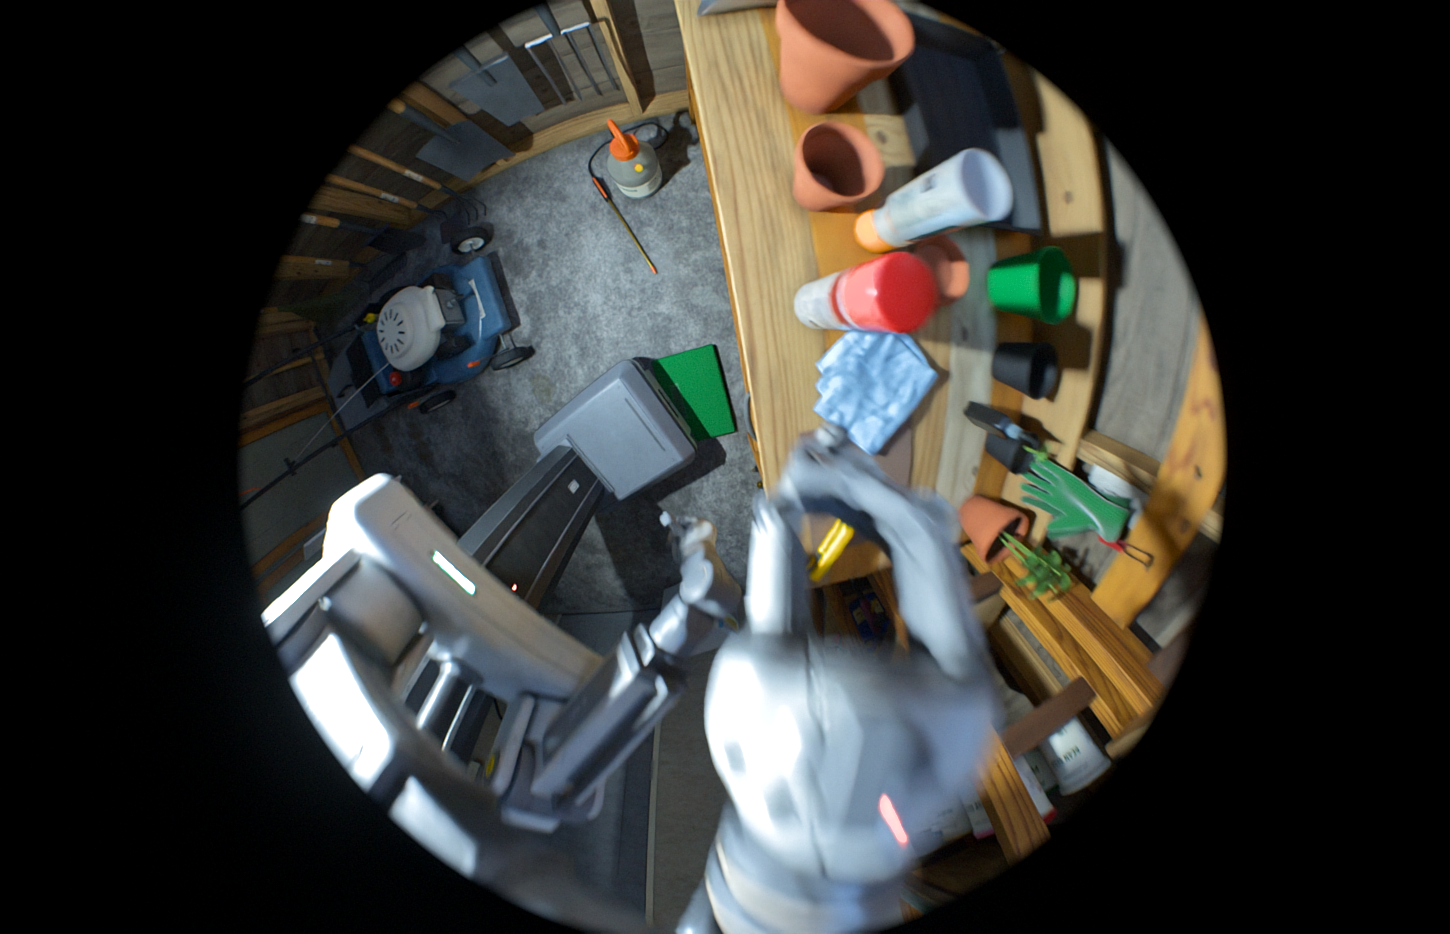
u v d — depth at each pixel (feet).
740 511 5.034
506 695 1.129
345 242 1.779
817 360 1.292
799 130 0.825
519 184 2.544
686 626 1.101
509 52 0.859
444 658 0.931
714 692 0.257
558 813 0.629
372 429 3.666
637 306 3.537
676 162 2.728
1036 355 1.156
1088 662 0.867
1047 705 0.822
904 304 0.603
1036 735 0.727
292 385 2.181
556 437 3.334
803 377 1.323
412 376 2.615
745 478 4.764
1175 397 0.553
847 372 1.300
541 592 1.961
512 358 3.186
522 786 0.656
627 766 3.026
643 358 3.844
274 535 1.694
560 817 0.677
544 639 1.116
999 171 0.426
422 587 0.746
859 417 1.390
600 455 3.486
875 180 0.725
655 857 1.827
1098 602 0.905
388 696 0.355
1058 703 0.794
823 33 0.460
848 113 0.775
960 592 0.239
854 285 0.660
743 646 0.271
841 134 0.666
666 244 3.214
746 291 1.144
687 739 3.446
